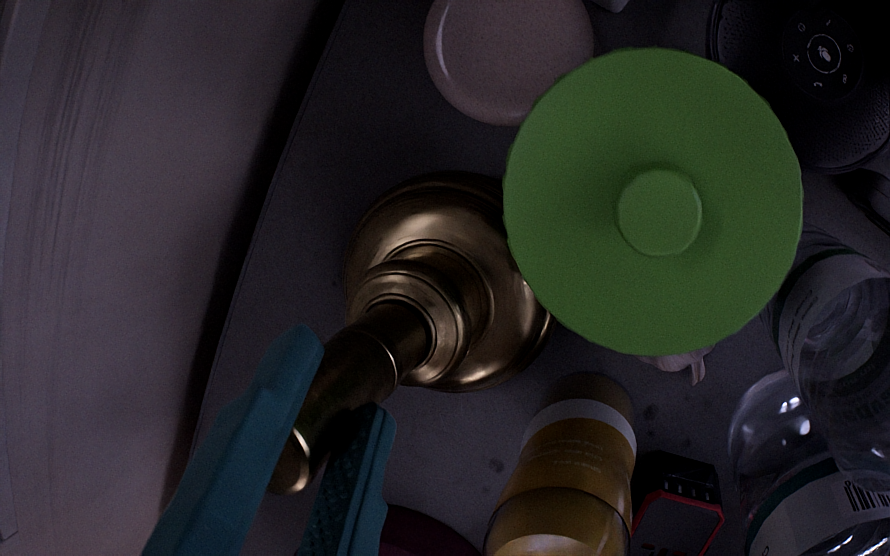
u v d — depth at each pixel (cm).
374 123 35.5
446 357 27.2
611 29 29.5
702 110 15.5
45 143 23.4
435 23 24.9
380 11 33.6
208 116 35.0
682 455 34.0
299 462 16.6
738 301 16.4
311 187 38.0
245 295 42.0
